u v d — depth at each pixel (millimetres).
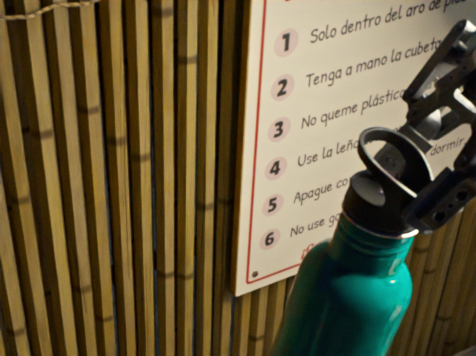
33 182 1125
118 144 767
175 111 1176
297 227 912
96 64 710
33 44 671
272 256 920
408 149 497
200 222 877
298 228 913
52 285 835
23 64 686
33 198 1140
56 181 757
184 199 842
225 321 976
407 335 1175
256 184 846
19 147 720
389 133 495
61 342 883
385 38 813
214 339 999
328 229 937
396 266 503
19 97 1045
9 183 745
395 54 831
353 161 892
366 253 495
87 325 877
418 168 497
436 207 453
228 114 806
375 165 462
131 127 772
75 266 828
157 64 741
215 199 1312
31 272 805
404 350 1194
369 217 481
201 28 743
